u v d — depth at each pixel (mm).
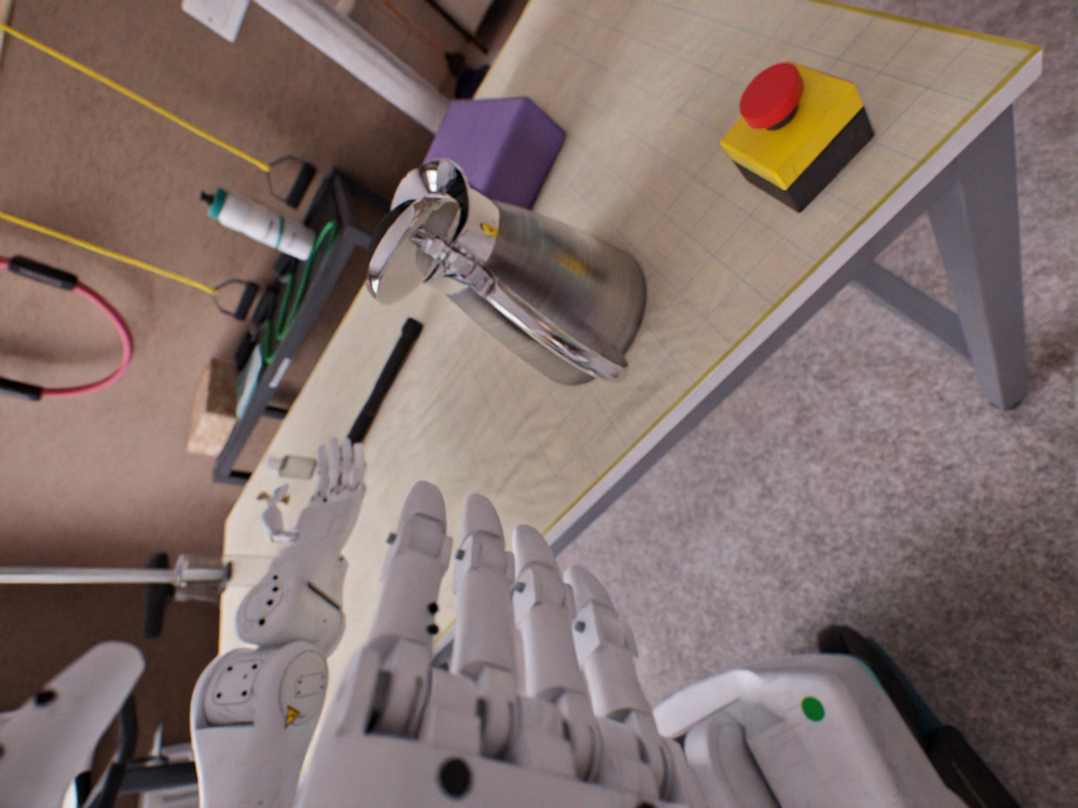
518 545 163
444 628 560
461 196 400
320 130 1132
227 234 1202
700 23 503
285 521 1002
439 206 282
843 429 1052
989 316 556
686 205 458
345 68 1073
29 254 1078
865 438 1019
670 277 451
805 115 333
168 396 1426
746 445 1193
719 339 400
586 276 418
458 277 378
